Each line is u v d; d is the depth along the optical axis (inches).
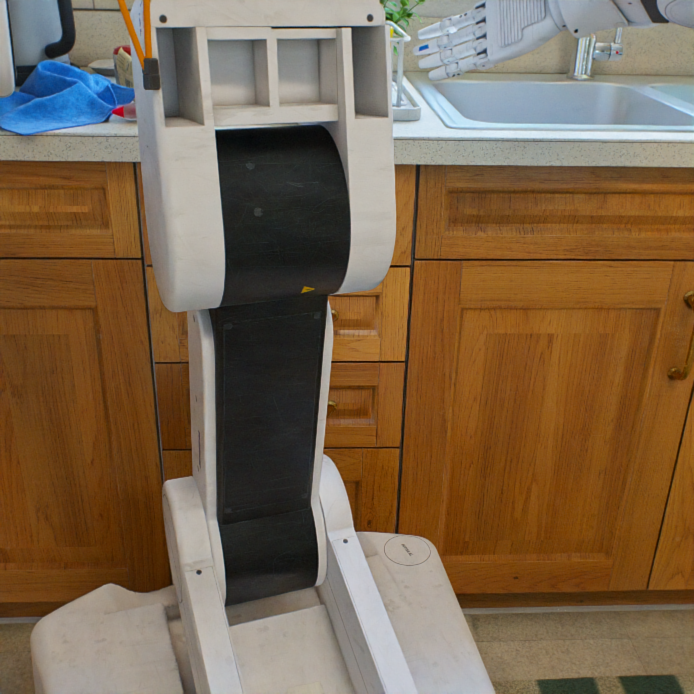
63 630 40.04
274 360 31.82
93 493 53.20
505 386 51.27
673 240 47.63
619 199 46.68
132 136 42.12
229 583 36.34
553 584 58.34
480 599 61.95
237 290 27.97
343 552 36.74
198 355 32.00
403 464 53.33
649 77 64.32
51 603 60.04
